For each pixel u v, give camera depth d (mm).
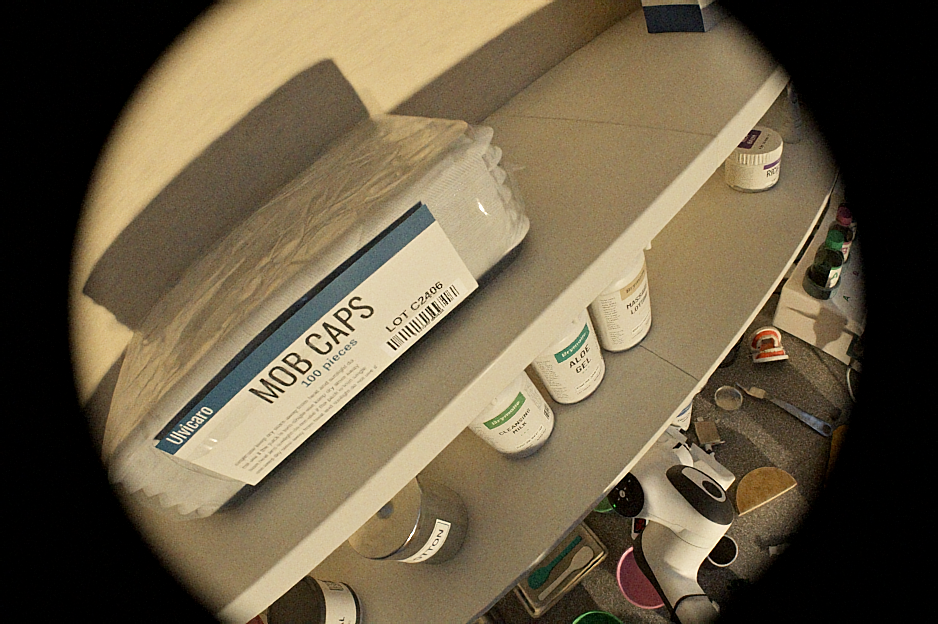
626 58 277
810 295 654
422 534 320
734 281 424
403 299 148
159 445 119
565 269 162
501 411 329
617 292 355
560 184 204
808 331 707
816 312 655
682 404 371
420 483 337
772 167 449
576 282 156
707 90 199
